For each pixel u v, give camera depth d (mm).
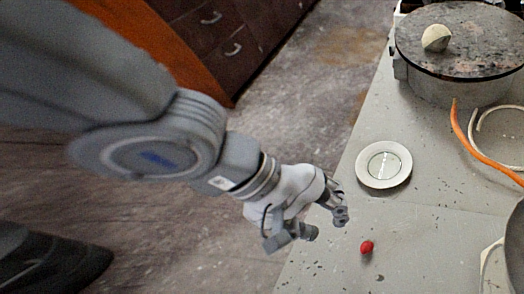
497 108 839
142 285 1312
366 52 2420
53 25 222
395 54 838
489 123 808
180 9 1581
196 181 291
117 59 237
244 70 2009
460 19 854
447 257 524
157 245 1403
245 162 308
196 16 1652
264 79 2182
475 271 509
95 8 1549
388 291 489
